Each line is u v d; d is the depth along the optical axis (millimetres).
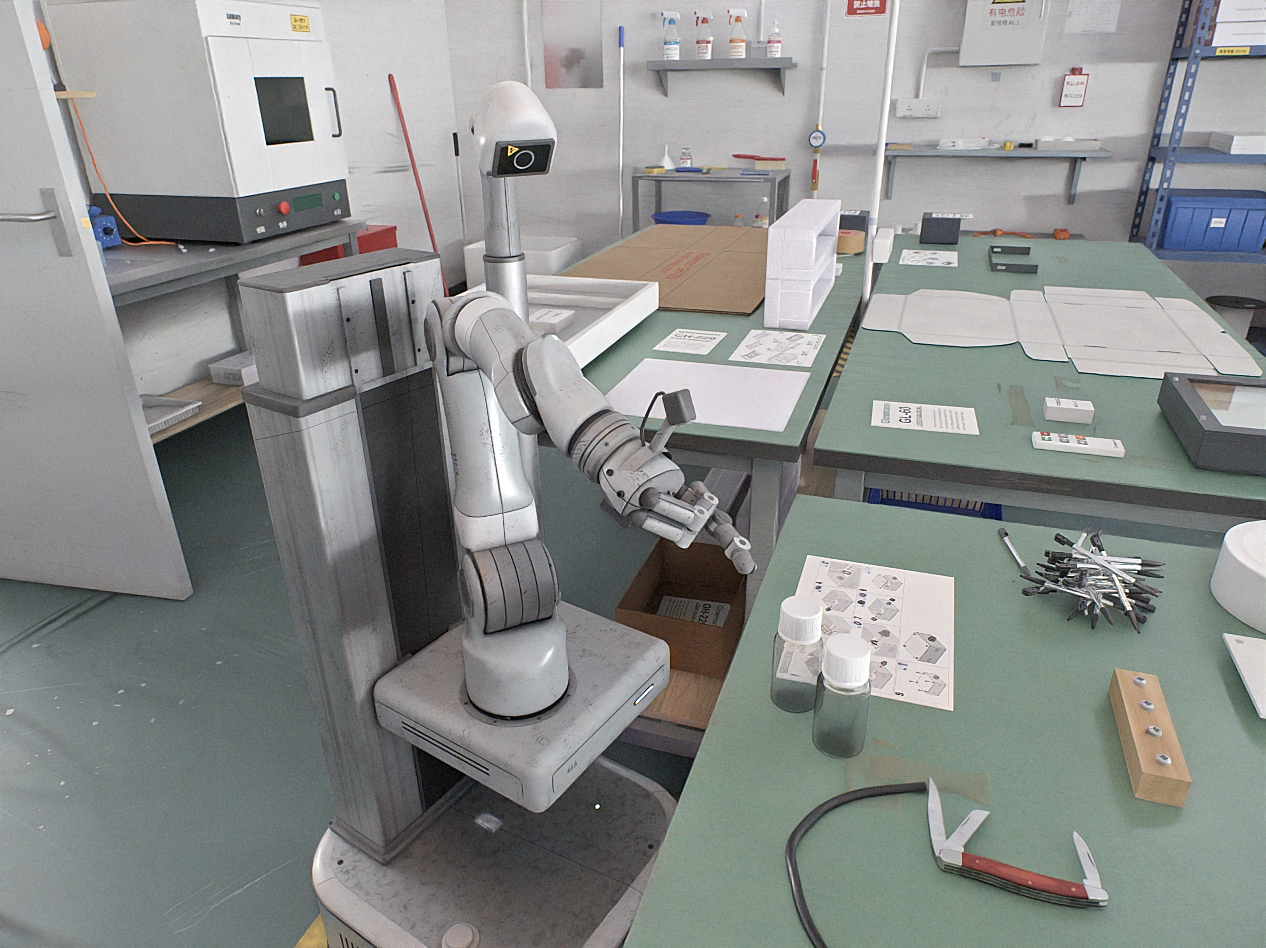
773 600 830
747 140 4440
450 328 876
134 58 2552
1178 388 1189
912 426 1226
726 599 1880
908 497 2290
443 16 4683
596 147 4719
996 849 560
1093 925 509
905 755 639
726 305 1866
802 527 963
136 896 1437
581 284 1842
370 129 4213
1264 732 654
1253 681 684
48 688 1940
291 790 1647
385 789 1171
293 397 934
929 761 633
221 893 1439
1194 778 613
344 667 1067
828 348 1588
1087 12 3748
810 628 650
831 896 530
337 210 3088
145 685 1943
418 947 1078
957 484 1159
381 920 1114
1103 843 563
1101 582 799
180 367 3307
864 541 931
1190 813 584
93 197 2879
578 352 1424
